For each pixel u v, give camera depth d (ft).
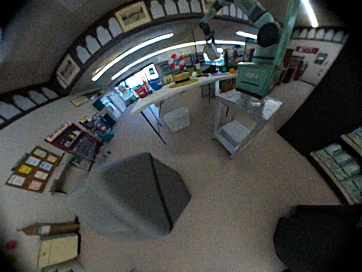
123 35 2.556
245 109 1.028
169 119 3.389
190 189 2.277
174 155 3.333
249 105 1.007
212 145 3.005
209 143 3.111
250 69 0.630
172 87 2.114
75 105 4.818
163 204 0.656
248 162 2.037
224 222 1.298
